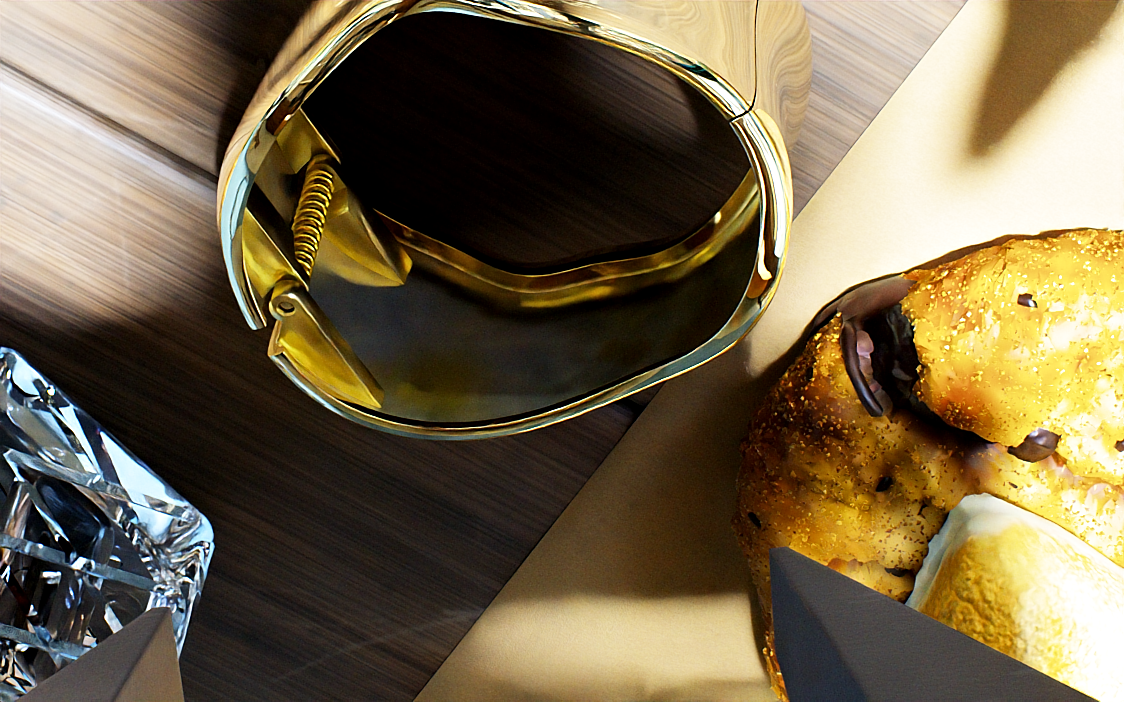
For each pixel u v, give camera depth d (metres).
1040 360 0.362
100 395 0.412
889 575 0.387
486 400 0.359
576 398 0.353
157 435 0.415
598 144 0.377
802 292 0.385
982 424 0.369
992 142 0.368
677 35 0.324
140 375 0.409
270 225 0.350
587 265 0.373
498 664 0.430
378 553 0.421
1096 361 0.363
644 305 0.362
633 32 0.321
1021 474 0.376
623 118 0.374
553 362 0.362
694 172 0.377
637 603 0.420
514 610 0.424
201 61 0.378
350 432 0.409
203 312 0.401
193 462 0.416
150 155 0.389
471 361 0.365
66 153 0.389
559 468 0.408
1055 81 0.362
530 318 0.371
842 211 0.377
